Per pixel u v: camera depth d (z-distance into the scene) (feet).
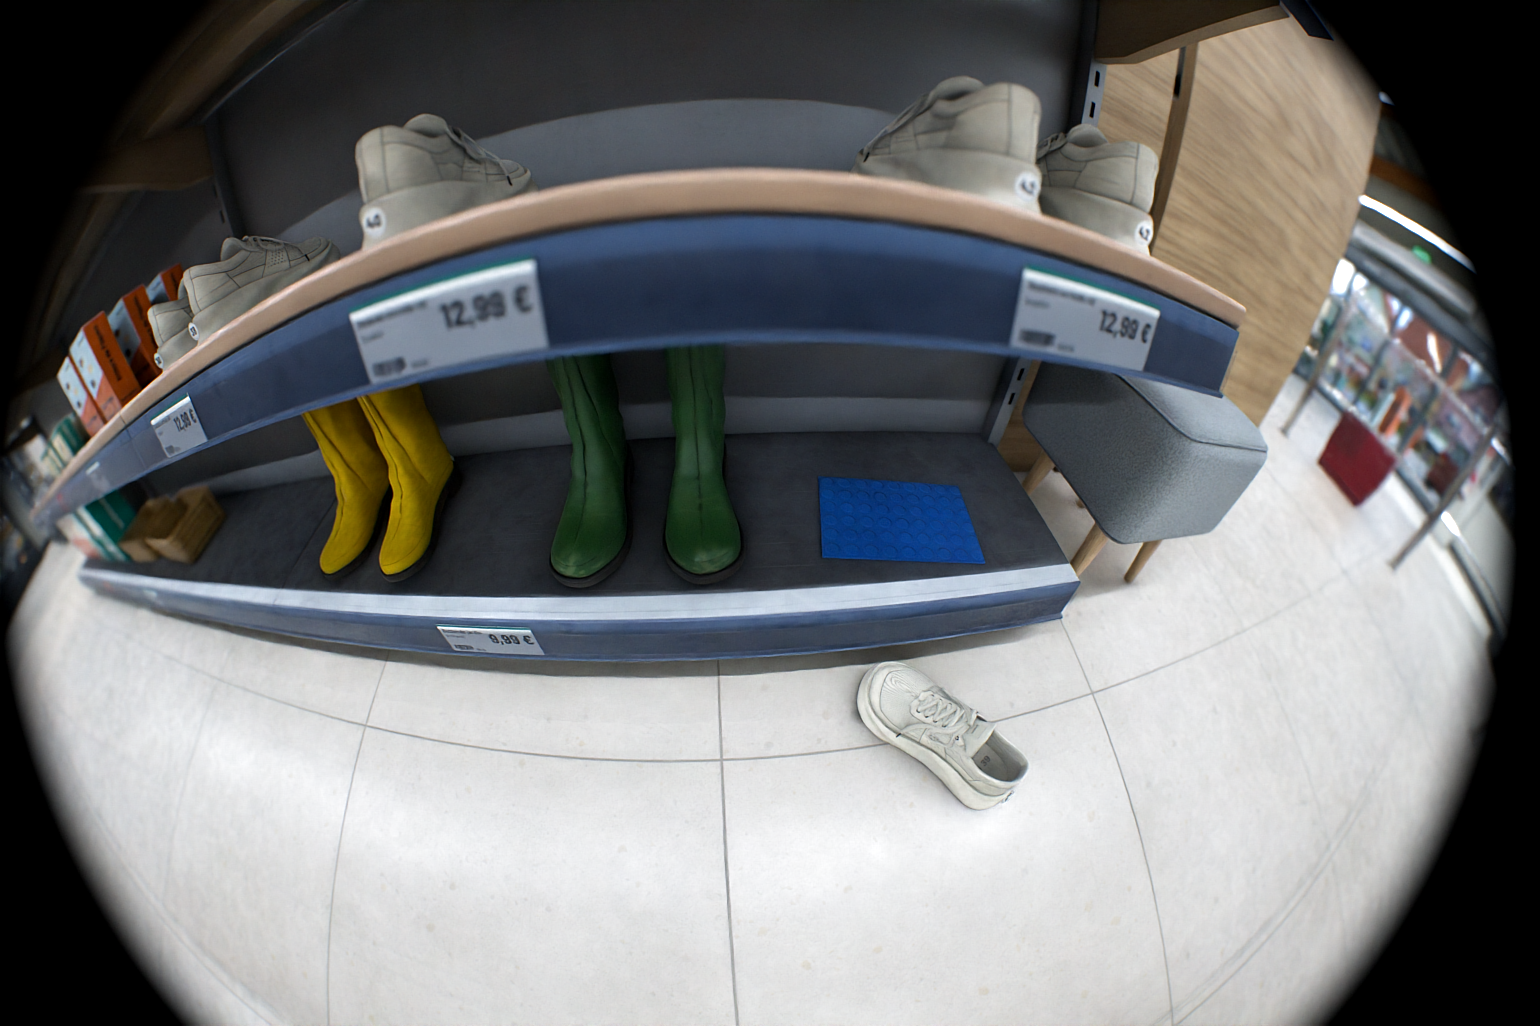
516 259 0.633
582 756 1.627
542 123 1.113
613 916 1.167
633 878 1.286
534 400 2.088
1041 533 1.884
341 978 0.619
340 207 1.082
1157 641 1.914
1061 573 1.710
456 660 1.887
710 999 0.954
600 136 1.203
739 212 0.644
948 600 1.633
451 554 1.761
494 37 0.775
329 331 0.628
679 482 1.758
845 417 2.339
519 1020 0.775
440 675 1.817
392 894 1.018
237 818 0.920
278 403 0.693
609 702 1.812
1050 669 1.878
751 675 1.930
